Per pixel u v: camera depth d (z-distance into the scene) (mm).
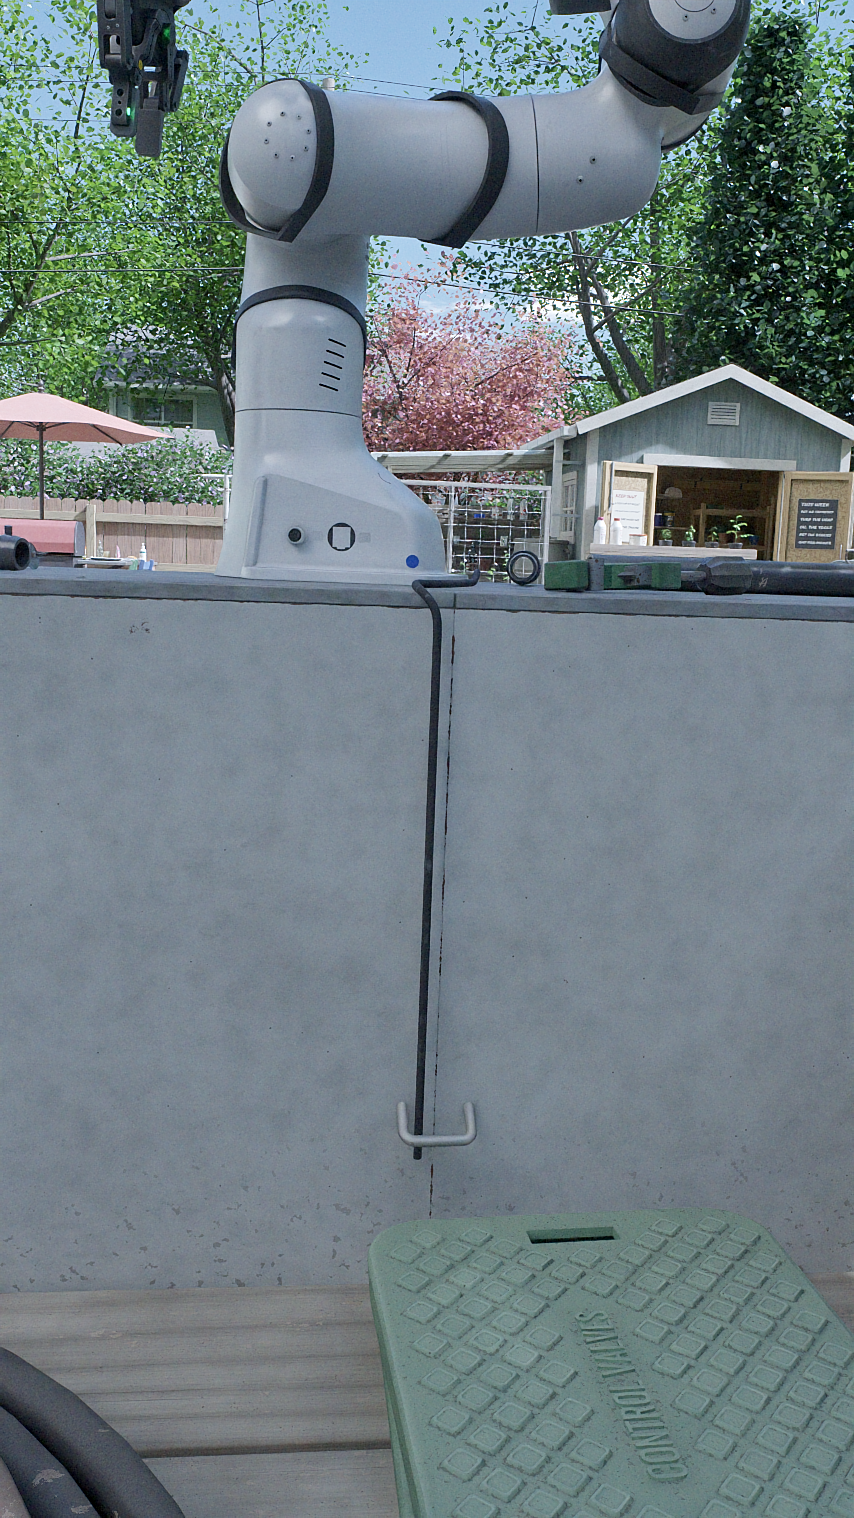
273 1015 946
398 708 921
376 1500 756
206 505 14028
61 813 907
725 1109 996
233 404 34942
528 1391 734
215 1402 837
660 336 31878
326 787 924
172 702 903
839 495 12109
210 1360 880
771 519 13753
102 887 918
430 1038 961
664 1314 814
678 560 1245
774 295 23649
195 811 917
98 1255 960
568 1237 920
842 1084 1003
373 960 948
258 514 1079
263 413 1086
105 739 902
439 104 1061
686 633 935
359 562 1082
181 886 924
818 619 944
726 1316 814
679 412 12134
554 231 1107
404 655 916
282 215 1020
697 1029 983
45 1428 681
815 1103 1003
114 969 928
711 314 22305
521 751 935
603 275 33936
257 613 900
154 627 894
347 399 1101
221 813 919
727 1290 844
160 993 934
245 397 1097
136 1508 618
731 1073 992
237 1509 745
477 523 14128
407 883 941
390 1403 790
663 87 1020
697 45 999
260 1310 940
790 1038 992
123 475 14820
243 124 988
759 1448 696
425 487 19769
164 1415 822
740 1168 1005
